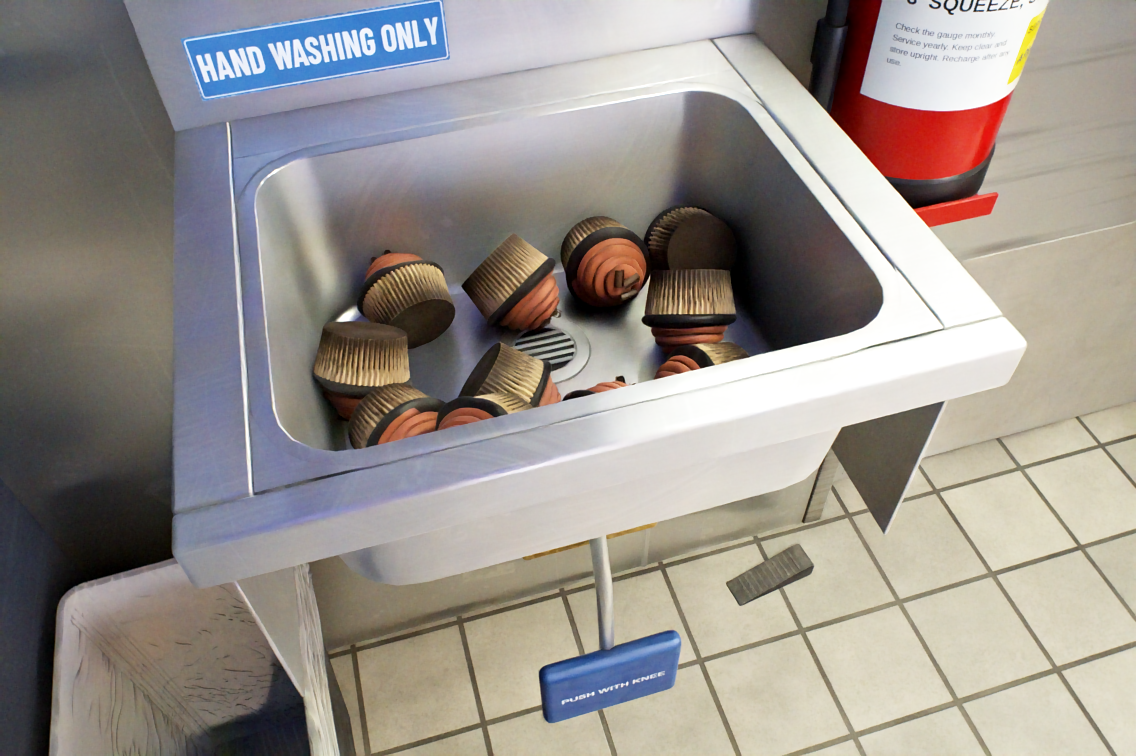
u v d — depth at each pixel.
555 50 0.647
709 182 0.671
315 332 0.640
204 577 0.407
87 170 0.663
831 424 0.462
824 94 0.656
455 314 0.669
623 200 0.679
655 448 0.433
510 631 1.286
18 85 0.606
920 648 1.254
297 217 0.605
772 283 0.618
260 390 0.451
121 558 0.998
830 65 0.639
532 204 0.659
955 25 0.586
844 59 0.650
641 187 0.675
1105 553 1.345
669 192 0.685
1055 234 1.120
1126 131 1.019
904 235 0.518
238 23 0.571
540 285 0.619
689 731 1.185
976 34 0.590
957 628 1.272
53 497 0.899
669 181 0.678
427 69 0.630
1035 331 1.267
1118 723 1.177
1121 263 1.205
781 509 1.346
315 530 0.404
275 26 0.578
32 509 0.903
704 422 0.431
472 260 0.677
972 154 0.671
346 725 1.123
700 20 0.662
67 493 0.901
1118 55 0.930
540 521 0.509
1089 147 1.021
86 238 0.703
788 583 1.320
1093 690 1.207
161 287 0.756
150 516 0.961
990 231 1.080
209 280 0.506
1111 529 1.373
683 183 0.680
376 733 1.193
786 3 0.727
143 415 0.854
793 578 1.315
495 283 0.612
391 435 0.527
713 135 0.647
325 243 0.630
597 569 0.606
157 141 0.663
